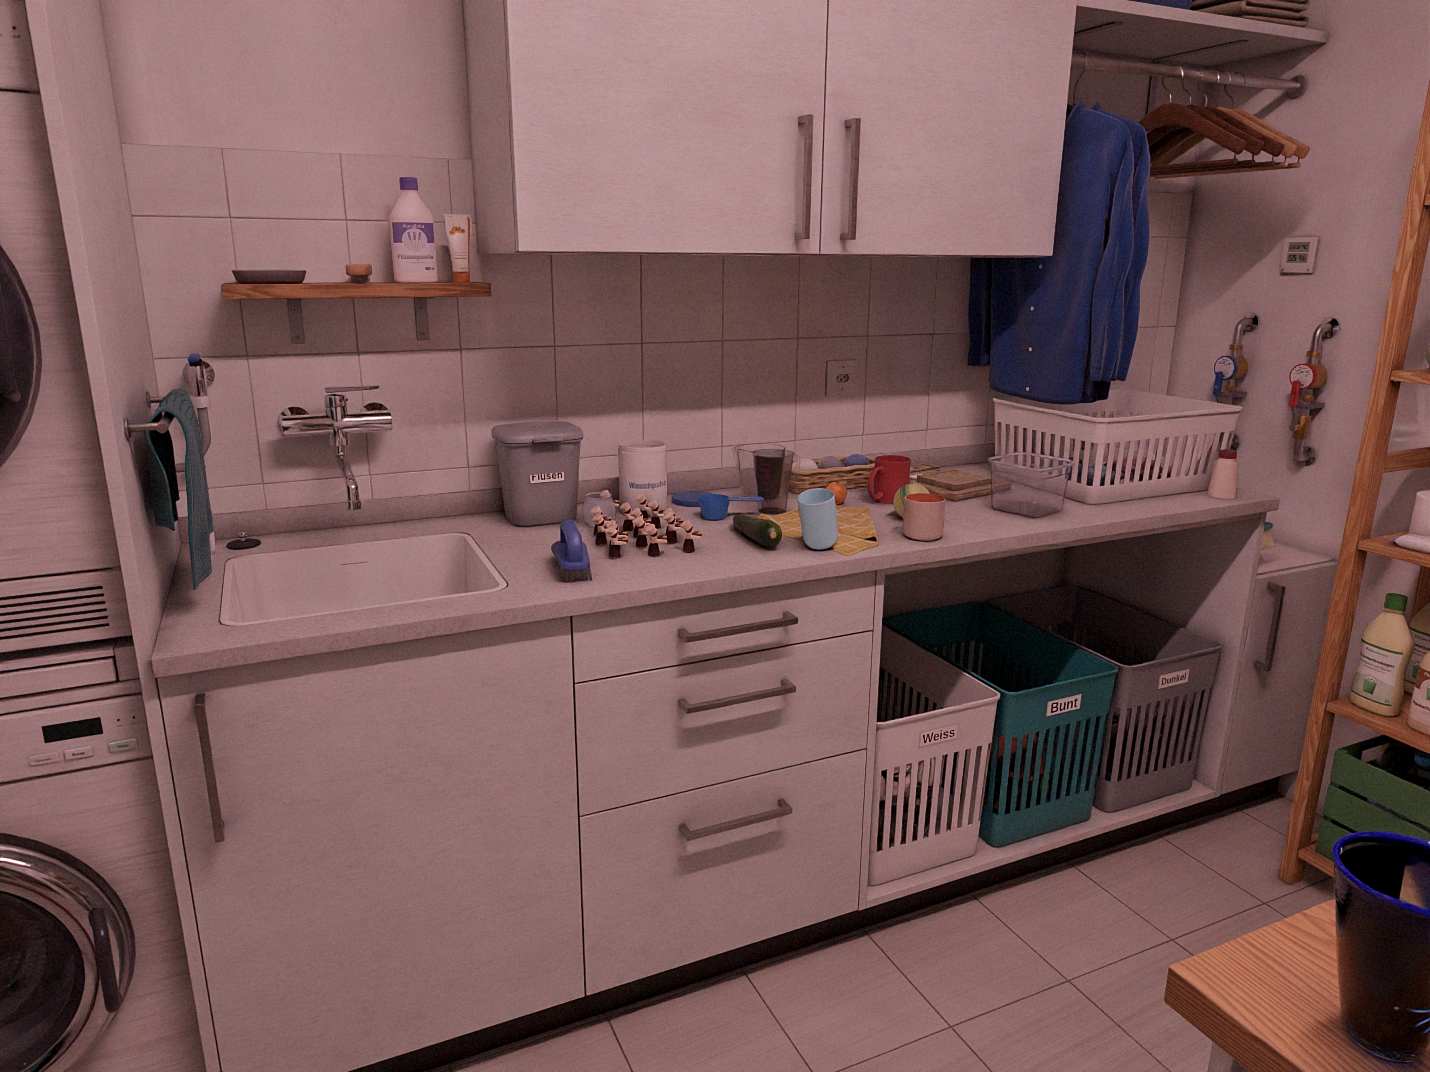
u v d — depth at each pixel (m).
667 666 1.687
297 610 1.821
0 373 1.139
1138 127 1.981
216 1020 1.495
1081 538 2.000
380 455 1.966
